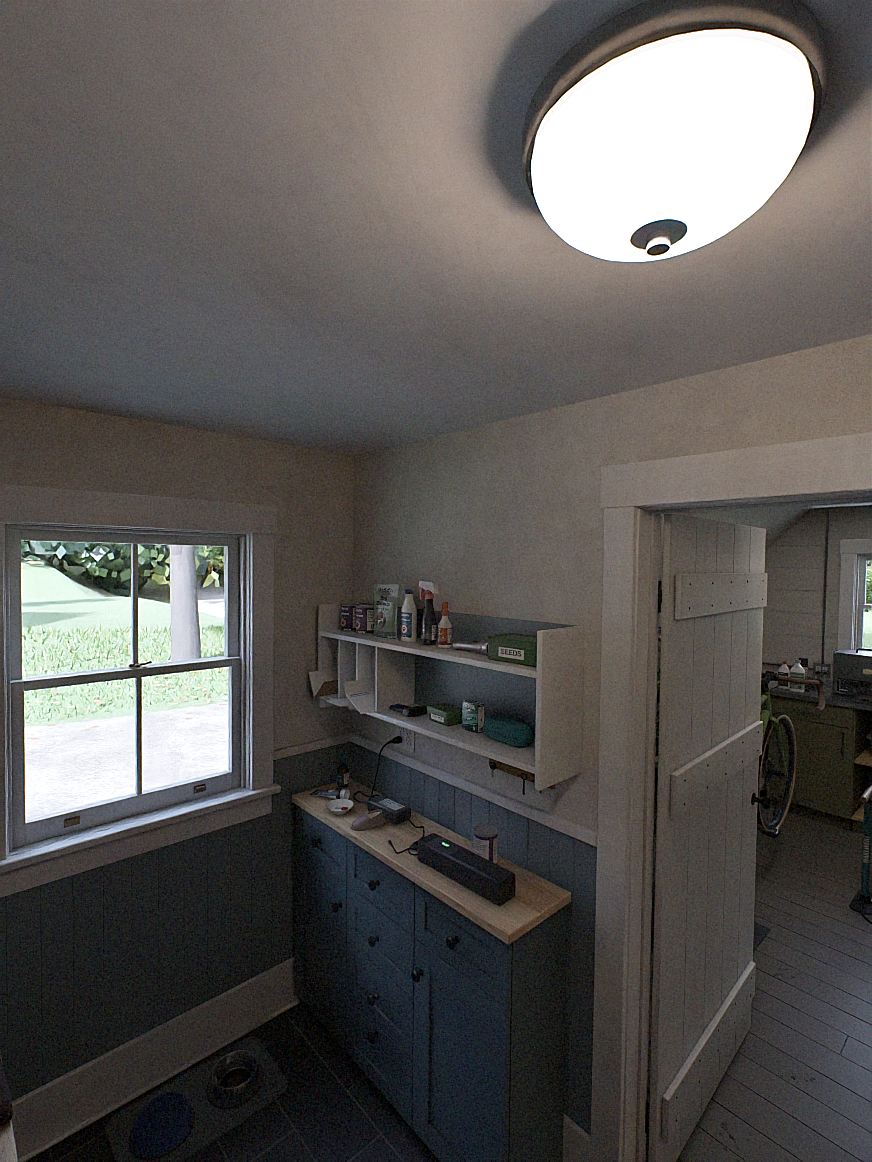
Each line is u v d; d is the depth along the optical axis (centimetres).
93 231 80.7
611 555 153.8
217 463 207.5
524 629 177.6
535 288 95.8
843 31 49.2
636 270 89.6
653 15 46.2
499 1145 148.0
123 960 190.6
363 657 216.0
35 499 168.7
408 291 97.4
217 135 62.1
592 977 161.3
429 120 59.7
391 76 54.3
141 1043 194.1
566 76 51.1
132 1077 192.5
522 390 152.4
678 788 160.5
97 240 82.9
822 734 400.3
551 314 105.7
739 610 194.0
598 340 117.7
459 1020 159.8
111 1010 188.6
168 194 72.3
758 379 128.1
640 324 109.7
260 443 218.6
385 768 232.6
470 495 195.6
